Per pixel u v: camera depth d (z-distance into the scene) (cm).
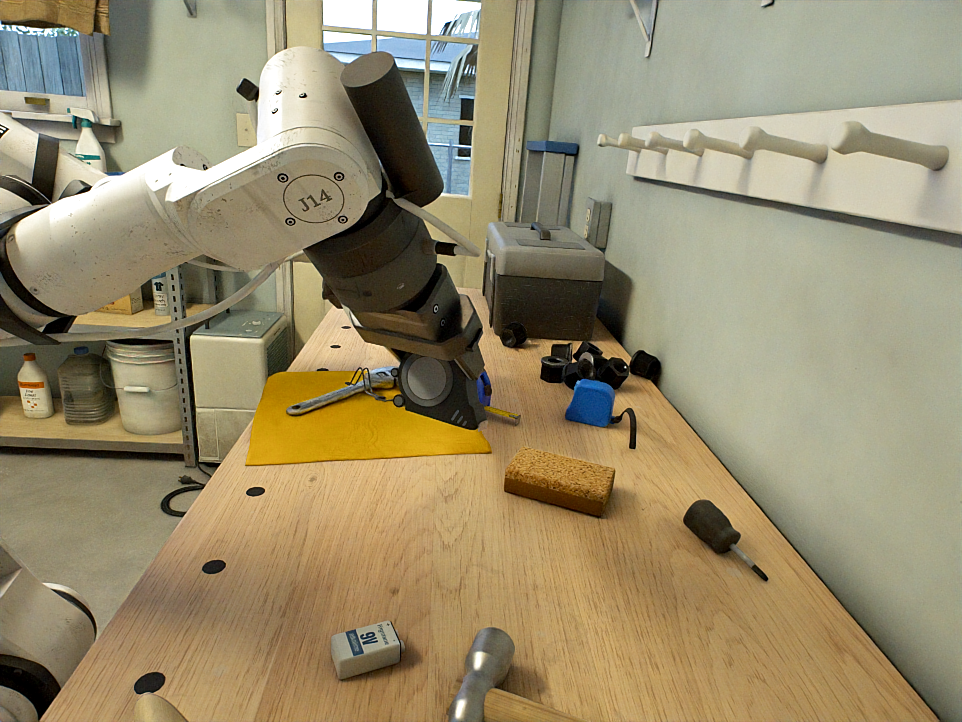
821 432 60.4
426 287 48.7
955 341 45.4
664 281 105.1
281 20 217.2
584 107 175.0
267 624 46.7
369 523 59.9
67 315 43.4
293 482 65.8
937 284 47.3
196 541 55.4
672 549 59.6
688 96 98.9
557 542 59.3
